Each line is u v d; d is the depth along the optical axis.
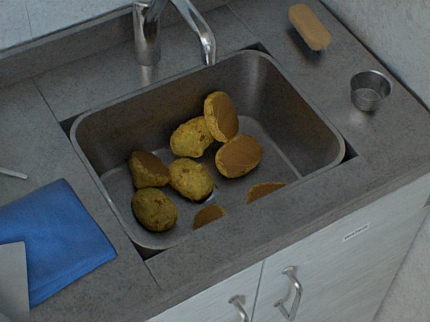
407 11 1.133
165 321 0.998
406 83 1.205
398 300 1.509
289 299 1.209
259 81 1.261
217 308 1.066
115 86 1.165
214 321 1.097
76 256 0.972
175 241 1.002
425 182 1.154
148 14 1.096
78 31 1.151
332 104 1.164
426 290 1.400
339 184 1.071
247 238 1.009
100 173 1.233
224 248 0.998
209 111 1.224
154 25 1.129
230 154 1.233
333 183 1.072
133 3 1.102
